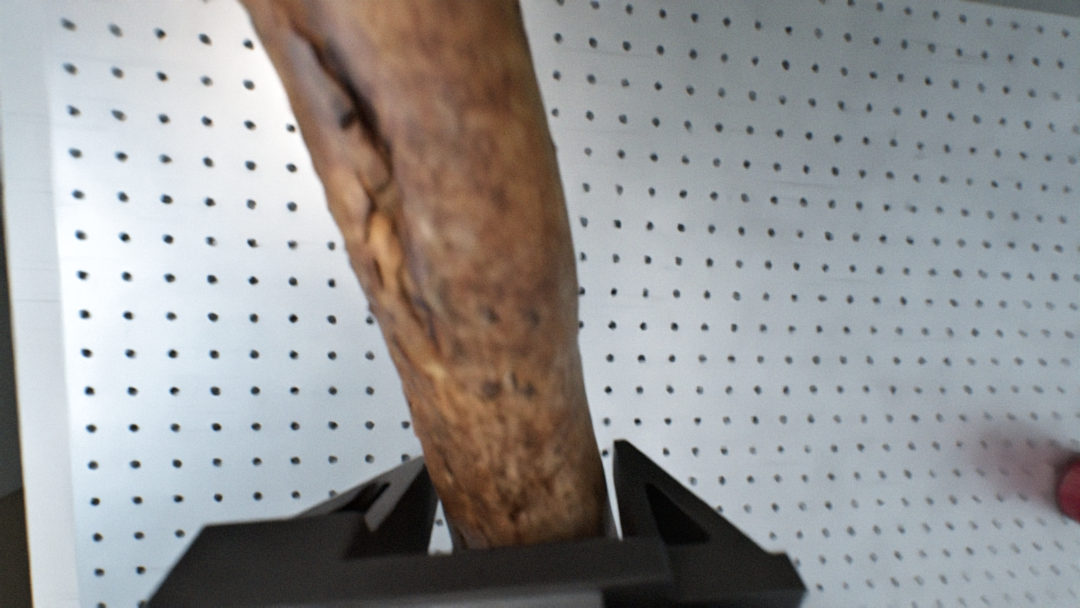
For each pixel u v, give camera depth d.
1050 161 0.332
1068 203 0.338
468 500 0.098
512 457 0.089
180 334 0.259
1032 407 0.352
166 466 0.264
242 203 0.257
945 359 0.340
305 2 0.064
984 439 0.349
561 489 0.096
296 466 0.275
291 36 0.064
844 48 0.300
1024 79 0.323
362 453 0.280
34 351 0.251
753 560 0.086
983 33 0.314
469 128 0.067
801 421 0.324
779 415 0.320
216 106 0.250
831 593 0.342
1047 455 0.359
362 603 0.062
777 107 0.298
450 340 0.078
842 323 0.321
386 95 0.065
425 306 0.077
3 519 0.768
